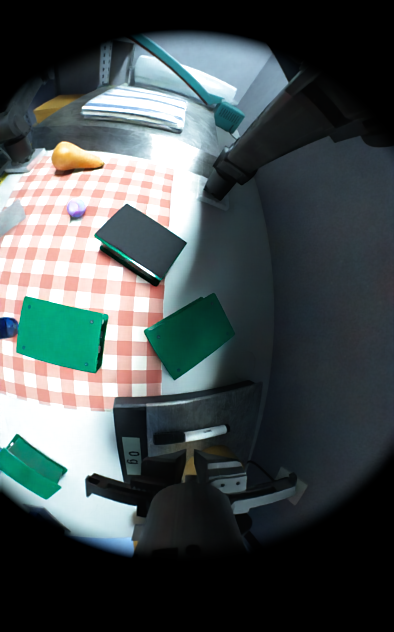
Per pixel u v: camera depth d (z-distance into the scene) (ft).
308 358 0.788
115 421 0.533
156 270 0.679
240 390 0.749
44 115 1.021
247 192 1.306
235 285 1.023
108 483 0.182
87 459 0.500
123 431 0.529
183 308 0.847
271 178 1.225
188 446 0.592
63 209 0.687
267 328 1.080
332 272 0.704
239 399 0.738
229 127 1.471
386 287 0.368
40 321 0.469
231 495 0.166
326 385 0.606
